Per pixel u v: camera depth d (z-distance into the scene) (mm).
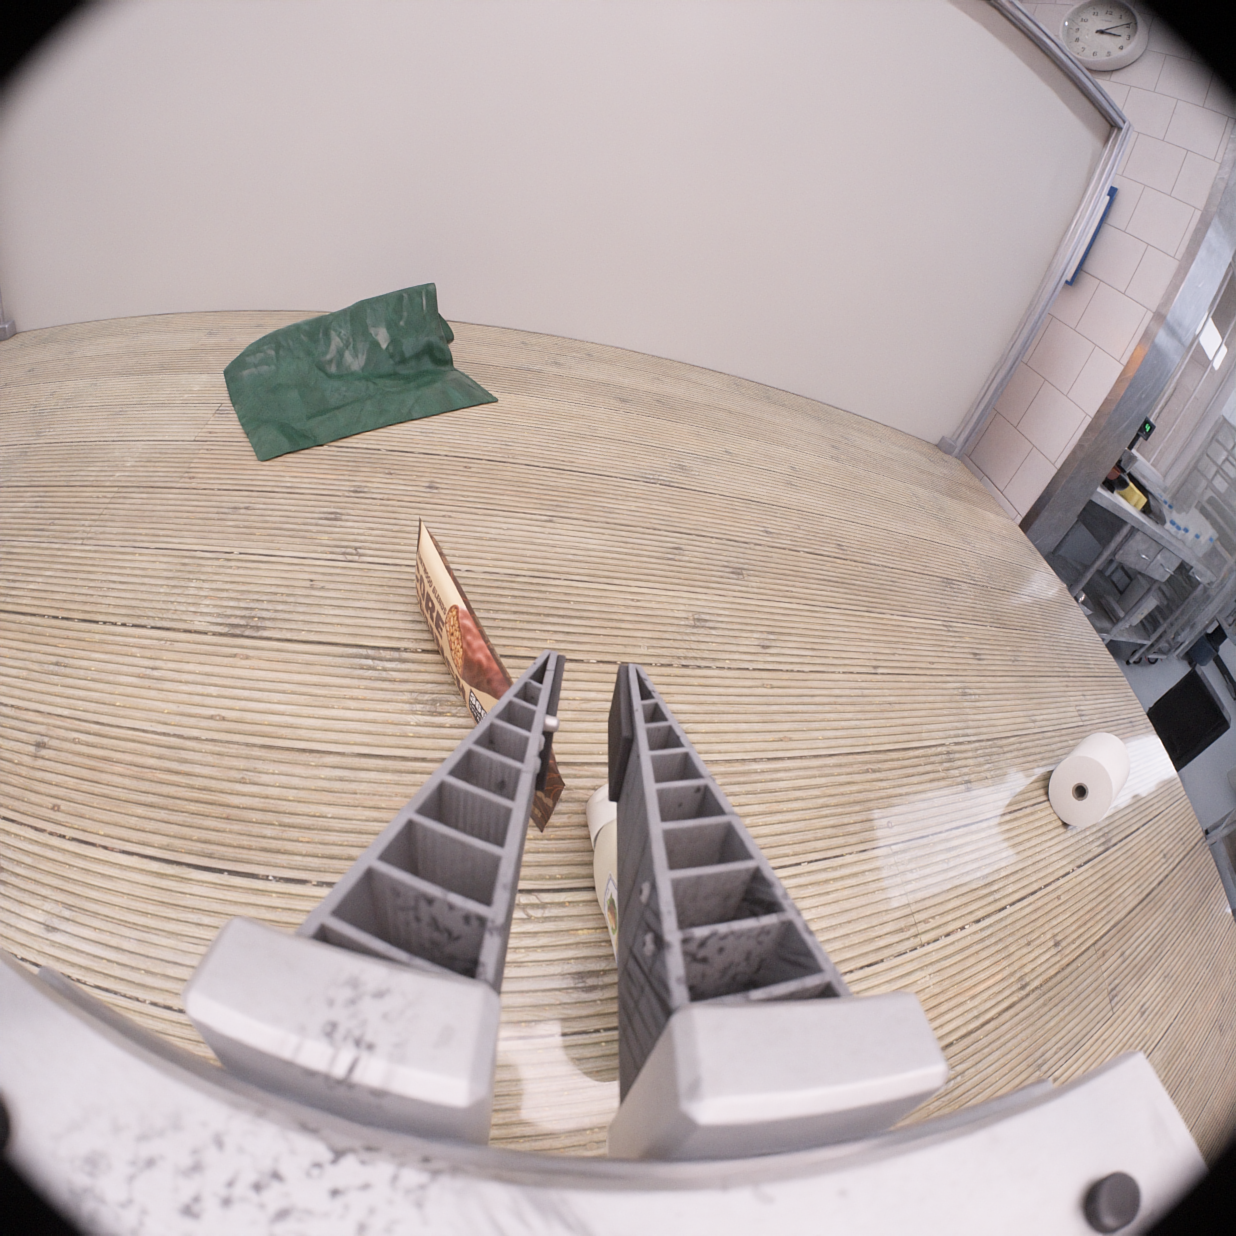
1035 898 319
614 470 536
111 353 474
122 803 206
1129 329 731
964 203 611
